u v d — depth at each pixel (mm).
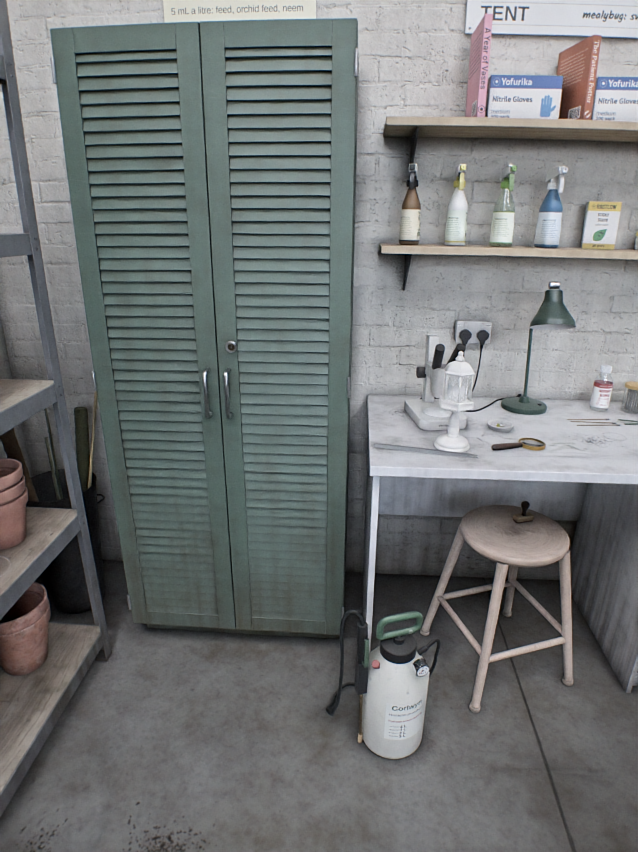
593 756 1428
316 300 1382
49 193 1753
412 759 1428
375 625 1923
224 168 1275
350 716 1558
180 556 1698
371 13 1516
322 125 1231
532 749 1453
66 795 1314
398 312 1825
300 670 1723
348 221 1302
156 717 1544
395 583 2151
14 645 1460
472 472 1348
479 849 1207
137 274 1387
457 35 1522
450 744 1471
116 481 1606
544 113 1469
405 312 1824
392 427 1618
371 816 1282
